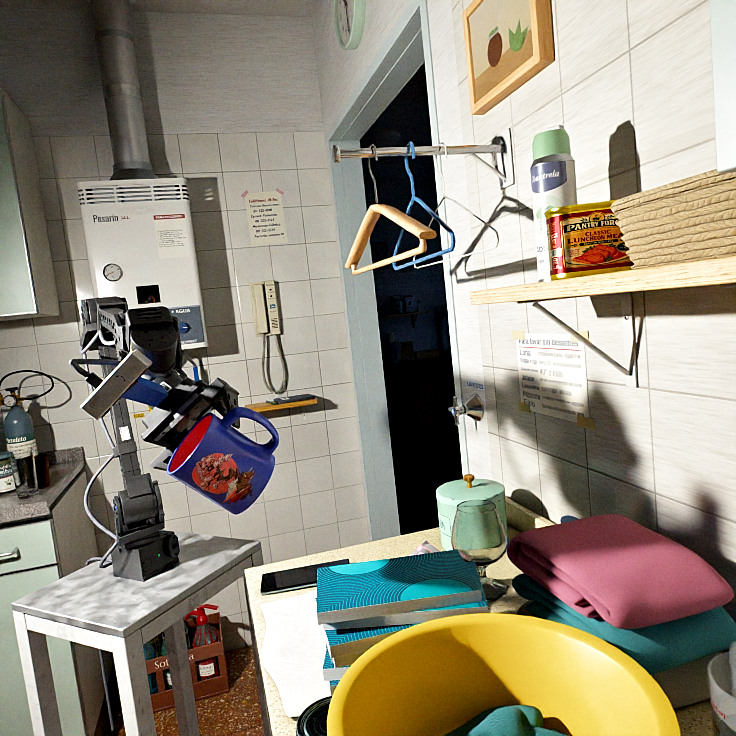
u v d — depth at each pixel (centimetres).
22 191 186.1
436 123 134.1
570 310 95.2
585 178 87.5
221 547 129.2
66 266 216.0
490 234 117.4
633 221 57.1
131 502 113.6
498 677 64.2
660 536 73.5
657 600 62.3
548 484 108.5
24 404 215.2
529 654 63.4
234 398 77.1
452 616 67.0
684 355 73.7
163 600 106.6
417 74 304.1
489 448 130.3
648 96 73.9
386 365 537.4
